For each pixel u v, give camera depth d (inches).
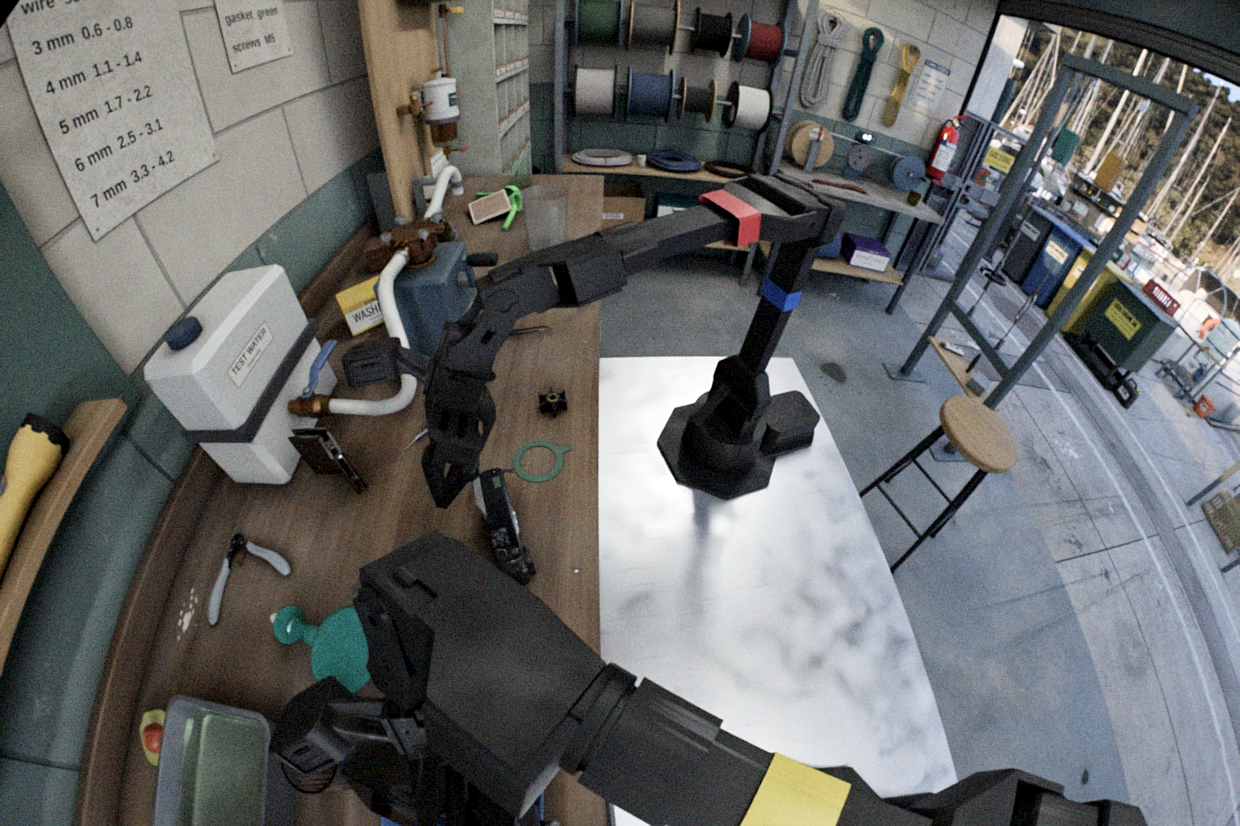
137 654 12.95
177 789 9.50
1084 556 63.71
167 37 9.61
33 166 5.63
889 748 17.84
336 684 7.40
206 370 14.39
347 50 27.25
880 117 80.11
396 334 20.27
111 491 13.29
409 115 35.20
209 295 16.98
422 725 7.13
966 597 57.87
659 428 29.90
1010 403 91.40
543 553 21.24
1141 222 137.98
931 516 67.30
